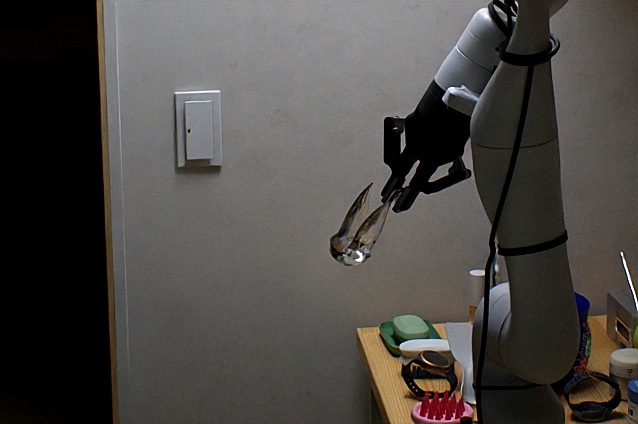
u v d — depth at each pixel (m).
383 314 2.828
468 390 2.505
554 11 2.095
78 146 6.810
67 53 6.253
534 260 1.840
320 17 2.721
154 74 2.707
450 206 2.806
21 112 6.757
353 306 2.820
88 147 6.815
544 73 1.806
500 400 1.917
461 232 2.817
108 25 2.676
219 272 2.782
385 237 2.803
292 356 2.824
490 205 1.839
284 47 2.723
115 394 4.057
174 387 2.811
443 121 2.131
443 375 2.485
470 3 2.744
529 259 1.839
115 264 2.751
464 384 2.502
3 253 5.987
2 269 5.817
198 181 2.749
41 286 5.642
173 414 2.820
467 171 2.159
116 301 2.763
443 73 2.134
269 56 2.723
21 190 6.763
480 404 1.918
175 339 2.795
